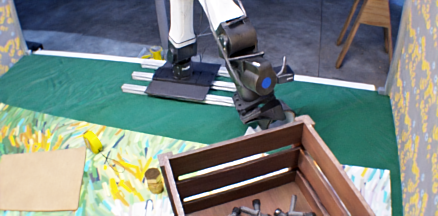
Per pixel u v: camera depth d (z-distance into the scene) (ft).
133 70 3.917
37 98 3.591
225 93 3.490
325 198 2.058
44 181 2.613
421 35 2.369
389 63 7.497
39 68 4.116
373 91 3.406
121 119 3.245
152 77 3.568
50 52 4.457
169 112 3.296
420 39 2.394
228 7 2.339
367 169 2.602
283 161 2.317
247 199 2.412
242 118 2.621
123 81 3.751
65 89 3.696
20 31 4.233
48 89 3.719
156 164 2.771
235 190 2.340
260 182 2.379
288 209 2.322
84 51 9.187
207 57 8.525
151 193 2.540
